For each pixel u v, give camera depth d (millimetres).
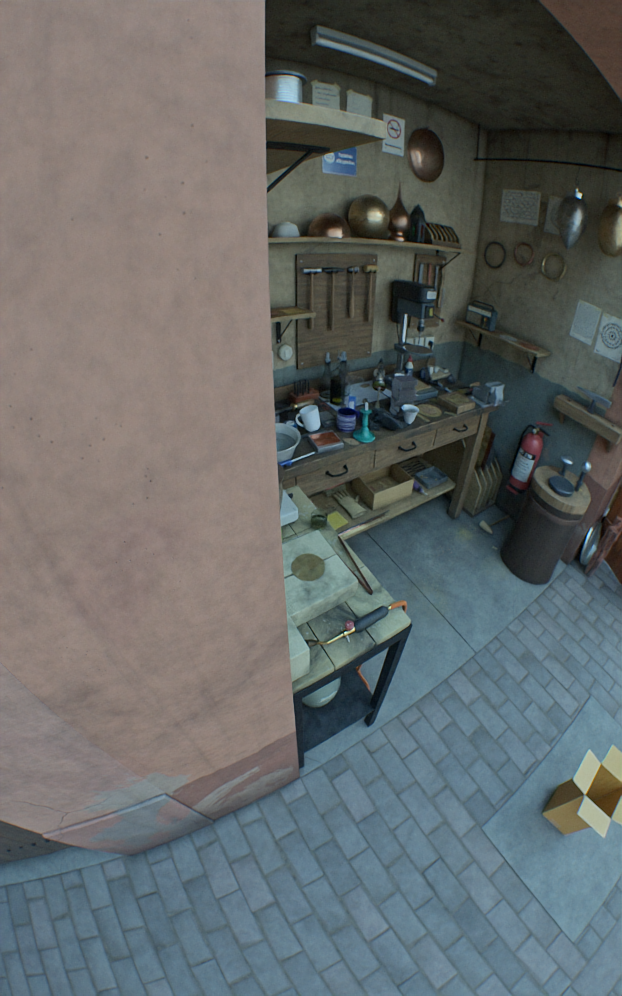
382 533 2388
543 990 488
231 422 341
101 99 143
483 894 852
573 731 1300
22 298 191
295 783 1263
